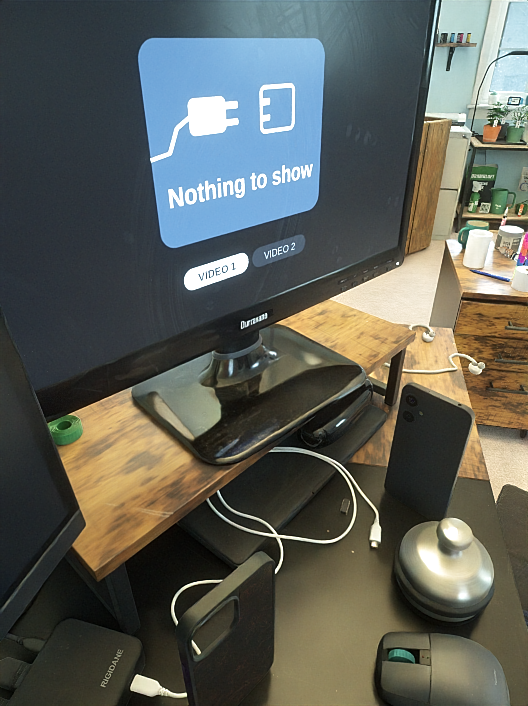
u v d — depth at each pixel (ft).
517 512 3.906
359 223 1.965
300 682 1.407
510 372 5.247
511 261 5.518
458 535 1.480
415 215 10.136
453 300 5.326
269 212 1.615
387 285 9.505
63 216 1.173
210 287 1.570
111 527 1.364
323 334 2.256
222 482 1.538
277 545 1.788
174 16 1.165
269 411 1.720
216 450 1.567
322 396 1.804
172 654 1.471
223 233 1.520
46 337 1.264
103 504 1.431
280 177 1.587
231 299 1.653
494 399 5.463
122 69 1.133
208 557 1.746
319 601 1.610
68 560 1.665
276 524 1.789
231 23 1.268
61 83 1.060
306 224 1.758
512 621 1.556
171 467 1.555
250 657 1.288
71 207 1.178
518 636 1.516
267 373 1.905
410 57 1.782
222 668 1.190
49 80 1.043
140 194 1.284
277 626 1.542
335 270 1.978
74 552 1.326
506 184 12.487
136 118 1.199
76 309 1.290
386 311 8.599
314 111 1.575
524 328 4.809
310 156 1.640
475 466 2.118
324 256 1.897
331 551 1.767
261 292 1.739
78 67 1.070
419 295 9.136
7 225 1.099
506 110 11.595
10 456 0.982
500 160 12.222
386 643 1.423
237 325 1.708
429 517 1.880
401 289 9.354
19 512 1.022
